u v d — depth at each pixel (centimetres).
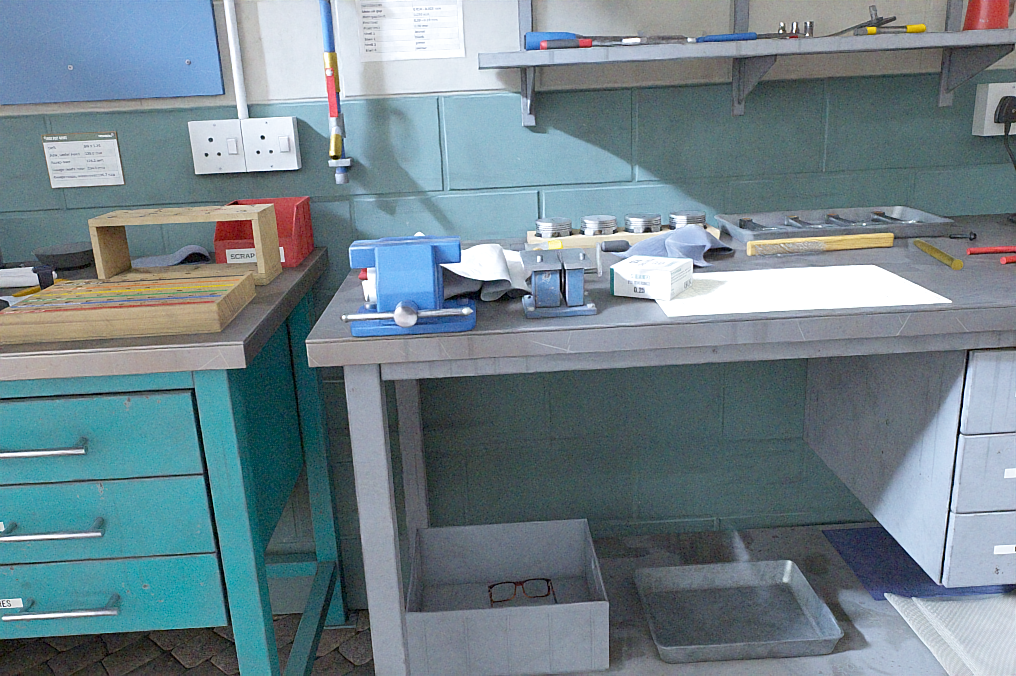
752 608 170.9
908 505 142.8
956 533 130.2
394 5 168.4
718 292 127.2
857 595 173.9
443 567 180.6
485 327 115.6
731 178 180.9
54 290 130.9
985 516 129.5
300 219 167.3
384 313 105.5
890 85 176.3
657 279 123.8
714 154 179.1
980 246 151.6
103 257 146.6
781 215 180.1
